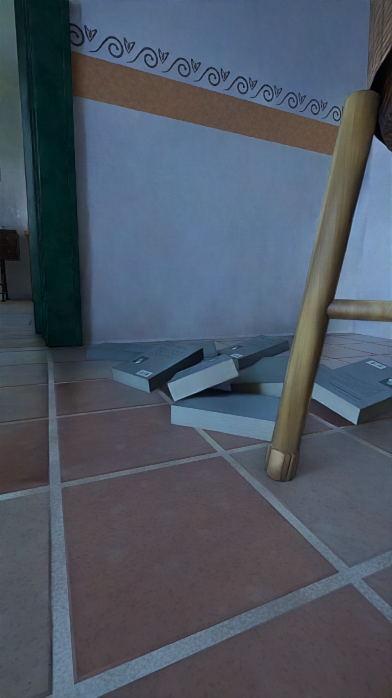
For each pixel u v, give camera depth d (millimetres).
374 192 1505
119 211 1130
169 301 1256
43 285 1076
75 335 1117
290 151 1348
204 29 1136
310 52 1307
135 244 1170
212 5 1132
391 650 194
